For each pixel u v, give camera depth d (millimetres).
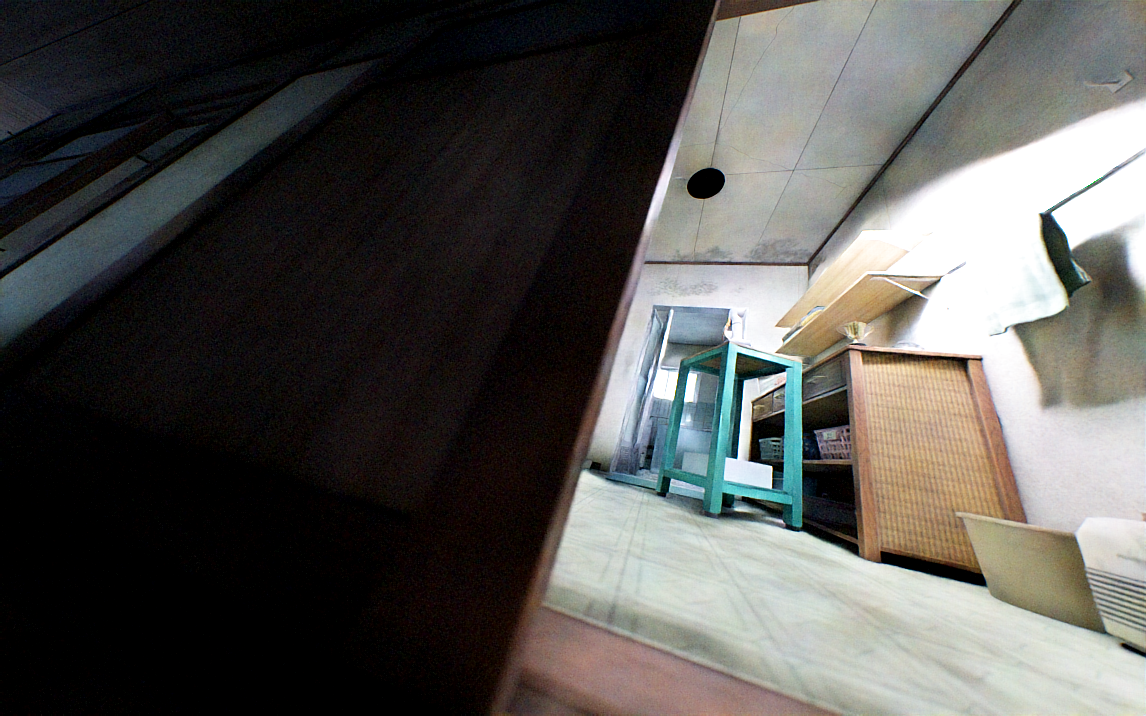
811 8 1126
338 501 219
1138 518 559
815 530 1097
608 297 260
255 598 197
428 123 571
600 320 250
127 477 272
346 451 250
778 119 1491
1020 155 910
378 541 199
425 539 193
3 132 2694
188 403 319
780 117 1481
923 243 1228
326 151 609
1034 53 931
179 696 140
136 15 1574
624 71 506
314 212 483
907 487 798
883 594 495
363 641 172
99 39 1731
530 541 180
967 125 1129
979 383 871
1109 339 644
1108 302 657
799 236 2167
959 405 864
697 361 1387
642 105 414
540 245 329
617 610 288
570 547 434
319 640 178
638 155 357
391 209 436
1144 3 698
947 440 830
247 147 875
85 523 263
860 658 285
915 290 1194
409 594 179
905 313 1249
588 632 245
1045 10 924
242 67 1627
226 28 1555
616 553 446
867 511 782
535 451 206
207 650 165
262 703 143
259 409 294
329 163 574
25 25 1732
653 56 486
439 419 247
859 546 769
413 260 363
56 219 2371
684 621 291
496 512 192
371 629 175
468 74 665
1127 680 348
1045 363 746
